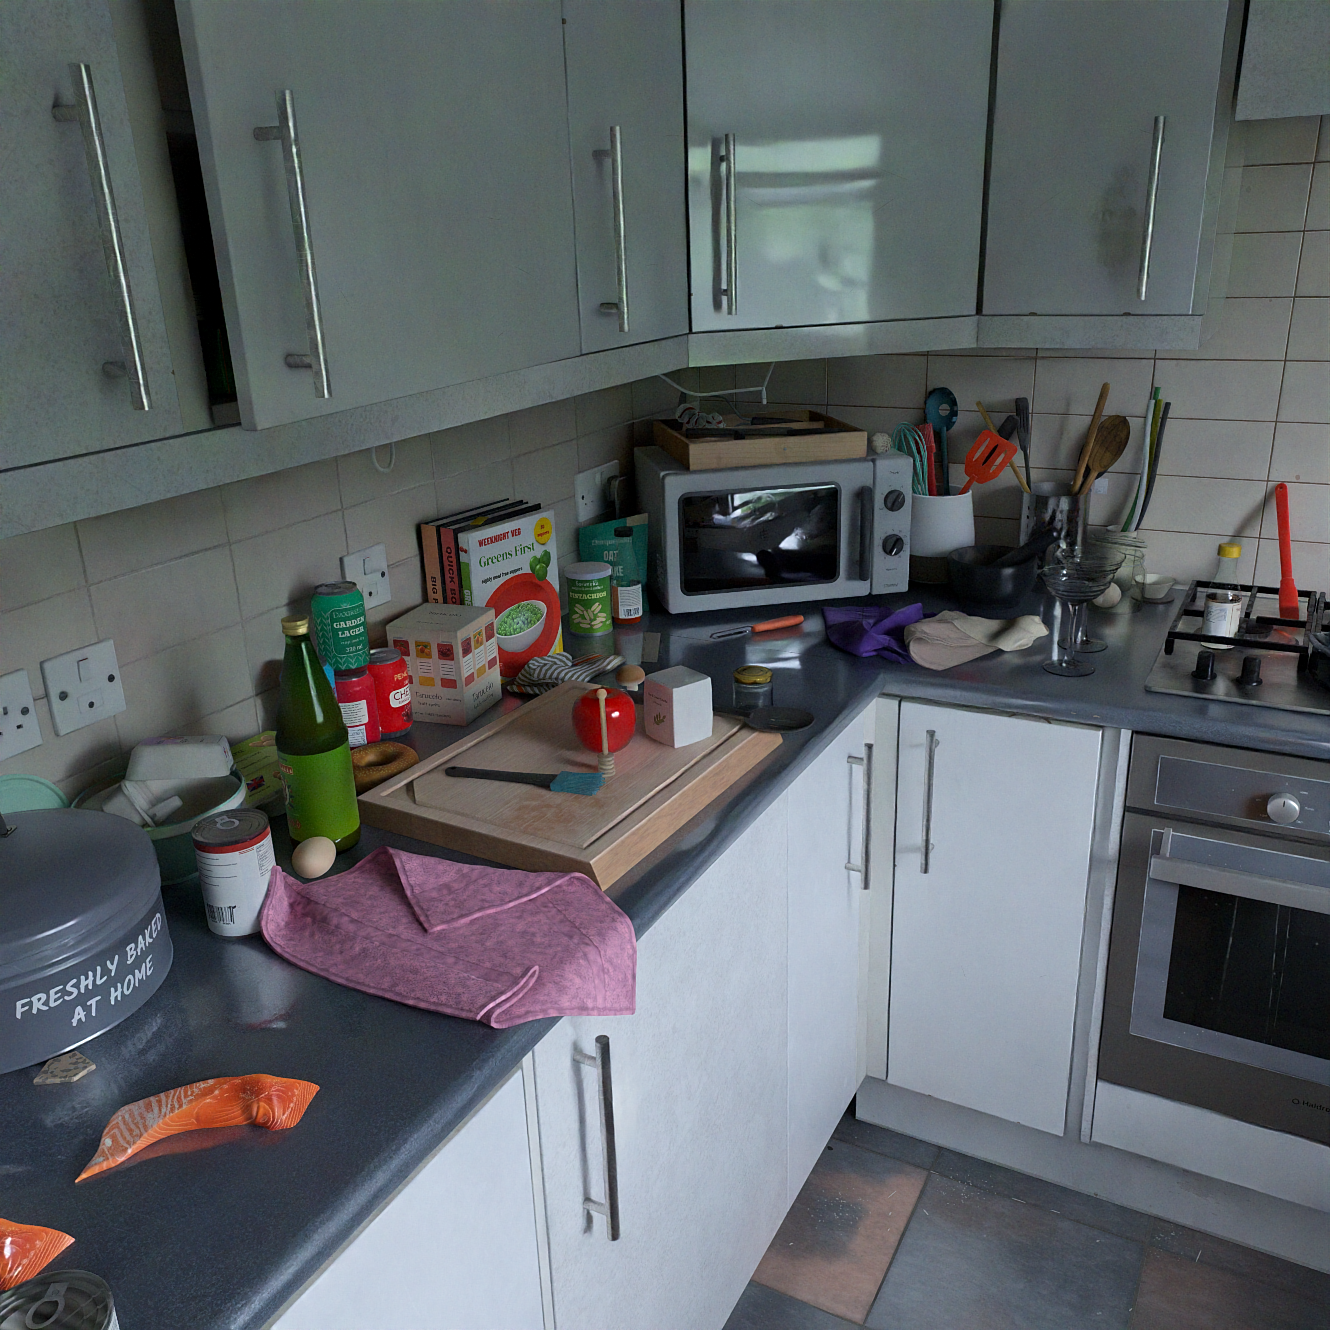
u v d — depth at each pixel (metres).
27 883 1.054
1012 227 1.857
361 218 1.133
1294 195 1.947
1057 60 1.759
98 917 1.057
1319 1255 1.904
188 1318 0.796
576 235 1.505
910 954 2.023
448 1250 1.042
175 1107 0.956
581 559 2.201
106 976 1.074
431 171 1.223
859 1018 2.064
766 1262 1.955
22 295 0.892
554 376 1.510
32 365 0.905
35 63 0.878
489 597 1.812
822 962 1.844
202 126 0.962
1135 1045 1.879
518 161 1.367
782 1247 1.982
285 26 1.021
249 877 1.198
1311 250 1.960
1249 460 2.097
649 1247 1.416
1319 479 2.057
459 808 1.398
